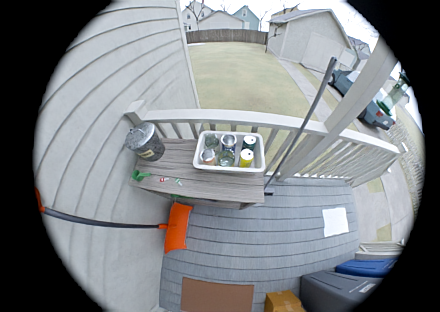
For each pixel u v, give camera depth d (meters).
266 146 0.775
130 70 0.475
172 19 0.622
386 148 0.507
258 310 0.631
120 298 0.286
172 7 0.524
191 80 1.381
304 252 0.924
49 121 0.128
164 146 0.664
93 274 0.215
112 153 0.478
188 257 0.931
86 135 0.317
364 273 0.378
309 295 0.537
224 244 1.011
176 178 0.571
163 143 0.688
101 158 0.412
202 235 1.051
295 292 0.701
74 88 0.201
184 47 0.983
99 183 0.396
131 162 0.635
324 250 0.901
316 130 0.542
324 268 0.792
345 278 0.446
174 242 0.916
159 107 0.856
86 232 0.274
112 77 0.378
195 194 0.535
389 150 0.511
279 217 1.136
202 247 0.990
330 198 1.206
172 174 0.584
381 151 0.601
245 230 1.080
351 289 0.279
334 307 0.248
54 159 0.169
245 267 0.891
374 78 0.207
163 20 0.534
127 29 0.314
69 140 0.233
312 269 0.812
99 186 0.394
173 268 0.858
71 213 0.222
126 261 0.473
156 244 0.859
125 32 0.314
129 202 0.610
